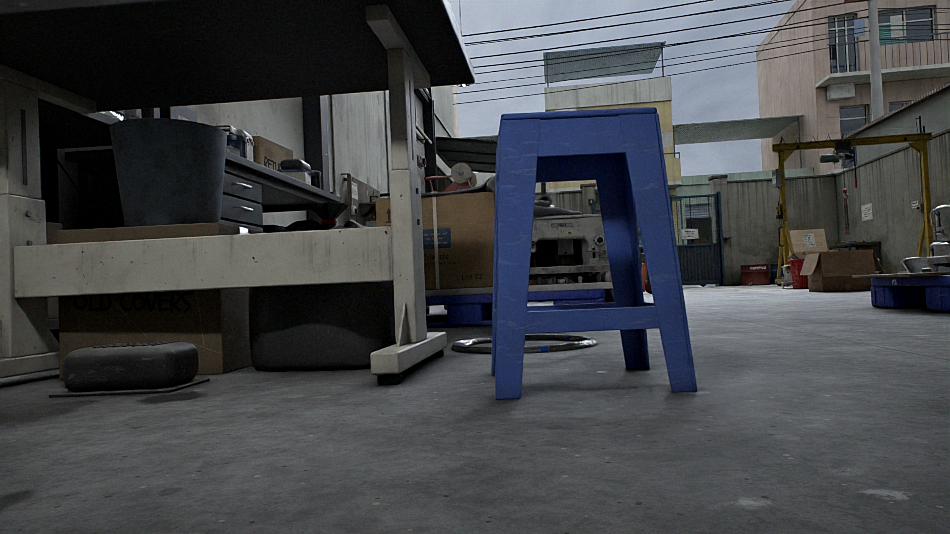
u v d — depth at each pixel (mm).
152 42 1422
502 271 1031
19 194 1549
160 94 1775
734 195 14518
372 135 7255
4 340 1501
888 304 3038
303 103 5233
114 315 1561
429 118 10222
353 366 1493
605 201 1311
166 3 1240
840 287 6242
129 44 1429
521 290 1028
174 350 1310
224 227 1574
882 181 12293
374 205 6460
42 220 1606
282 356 1517
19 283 1512
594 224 3135
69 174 2693
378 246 1412
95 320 1564
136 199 1592
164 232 1556
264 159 3737
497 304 1026
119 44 1427
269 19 1324
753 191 14472
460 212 3093
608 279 3110
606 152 1051
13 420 1031
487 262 3073
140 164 1582
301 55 1526
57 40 1397
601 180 1309
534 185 1045
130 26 1337
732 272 14475
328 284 1498
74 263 1497
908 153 11386
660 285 1028
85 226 2657
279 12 1294
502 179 1046
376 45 1483
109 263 1487
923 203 11003
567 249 3462
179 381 1328
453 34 1438
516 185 1045
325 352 1497
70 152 2642
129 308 1558
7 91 1533
